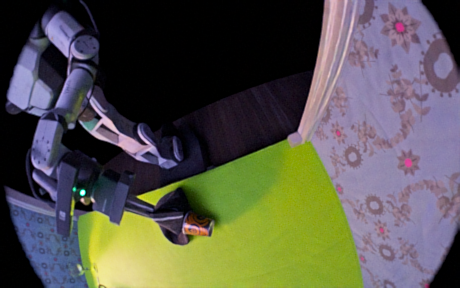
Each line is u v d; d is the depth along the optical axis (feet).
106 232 1.156
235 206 1.010
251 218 0.945
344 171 0.697
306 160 1.019
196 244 0.938
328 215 0.803
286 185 0.984
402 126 0.231
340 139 0.657
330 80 0.471
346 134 0.587
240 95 4.696
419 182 0.172
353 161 0.585
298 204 0.903
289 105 4.052
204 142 4.223
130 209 0.635
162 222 0.763
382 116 0.316
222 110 4.591
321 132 0.850
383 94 0.276
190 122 4.737
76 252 0.979
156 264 0.898
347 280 0.505
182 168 3.385
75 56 0.363
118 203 0.567
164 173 3.463
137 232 1.079
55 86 0.464
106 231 1.163
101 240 1.116
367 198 0.500
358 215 0.595
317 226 0.795
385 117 0.302
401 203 0.258
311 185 0.932
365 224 0.520
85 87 0.539
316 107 0.654
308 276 0.638
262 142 3.761
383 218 0.367
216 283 0.758
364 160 0.491
